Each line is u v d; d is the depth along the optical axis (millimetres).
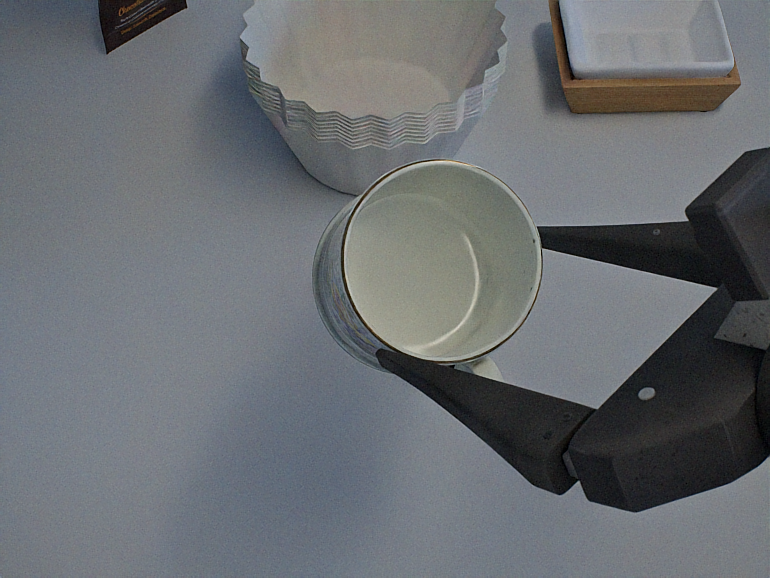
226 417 800
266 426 796
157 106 968
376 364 650
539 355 829
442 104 825
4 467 778
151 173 926
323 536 750
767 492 768
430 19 934
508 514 759
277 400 808
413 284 655
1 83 984
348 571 737
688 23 983
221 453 784
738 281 423
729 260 420
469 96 838
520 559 741
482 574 736
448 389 522
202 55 1003
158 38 1015
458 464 780
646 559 741
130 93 977
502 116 962
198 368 823
